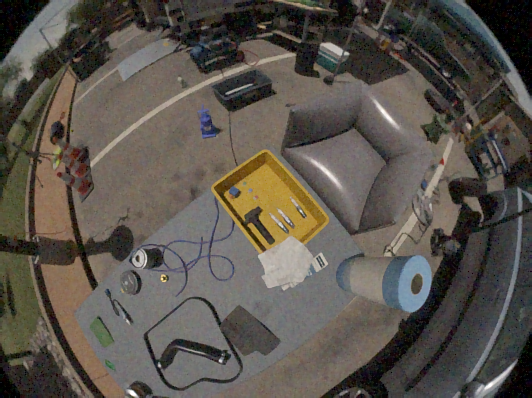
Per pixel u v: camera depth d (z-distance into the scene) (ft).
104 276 3.809
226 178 1.635
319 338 3.569
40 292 2.757
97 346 1.324
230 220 1.764
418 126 5.330
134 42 7.771
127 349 1.375
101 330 1.376
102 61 6.943
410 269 0.770
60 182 4.202
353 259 1.496
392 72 6.477
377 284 0.957
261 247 1.690
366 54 6.805
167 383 1.280
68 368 2.057
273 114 5.029
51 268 3.393
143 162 4.634
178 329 1.491
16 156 5.172
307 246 1.709
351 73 5.920
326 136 2.954
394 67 6.759
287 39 6.583
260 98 5.212
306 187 1.852
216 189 1.667
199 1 3.501
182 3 3.266
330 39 7.009
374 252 4.067
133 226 4.176
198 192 4.403
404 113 5.456
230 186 1.818
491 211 2.690
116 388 2.561
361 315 3.679
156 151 4.717
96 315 1.447
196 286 1.608
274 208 1.782
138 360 1.349
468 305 1.682
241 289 1.610
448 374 0.935
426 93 5.823
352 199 2.778
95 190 4.435
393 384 1.900
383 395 1.871
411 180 2.023
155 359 1.376
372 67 6.334
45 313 2.521
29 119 6.867
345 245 1.711
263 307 1.570
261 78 5.063
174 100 5.259
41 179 4.283
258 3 4.942
